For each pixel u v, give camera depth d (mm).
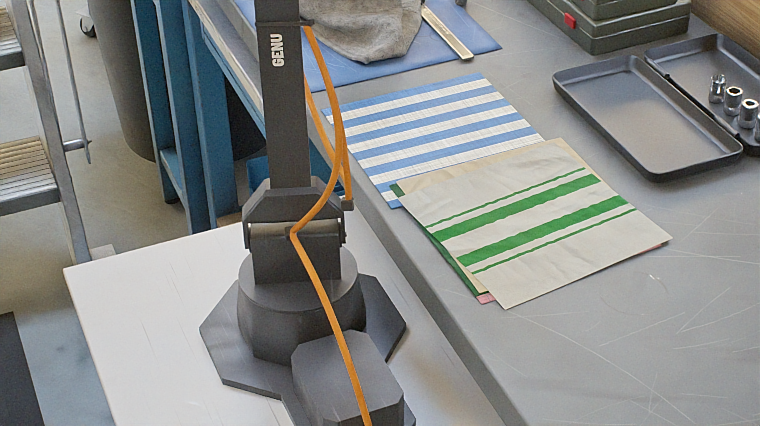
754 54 1580
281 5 1152
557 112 1496
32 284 2620
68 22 3531
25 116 3143
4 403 2325
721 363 1152
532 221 1320
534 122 1480
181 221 2781
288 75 1188
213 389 1301
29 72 2462
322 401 1208
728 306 1214
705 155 1410
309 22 1153
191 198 2521
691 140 1435
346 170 1236
